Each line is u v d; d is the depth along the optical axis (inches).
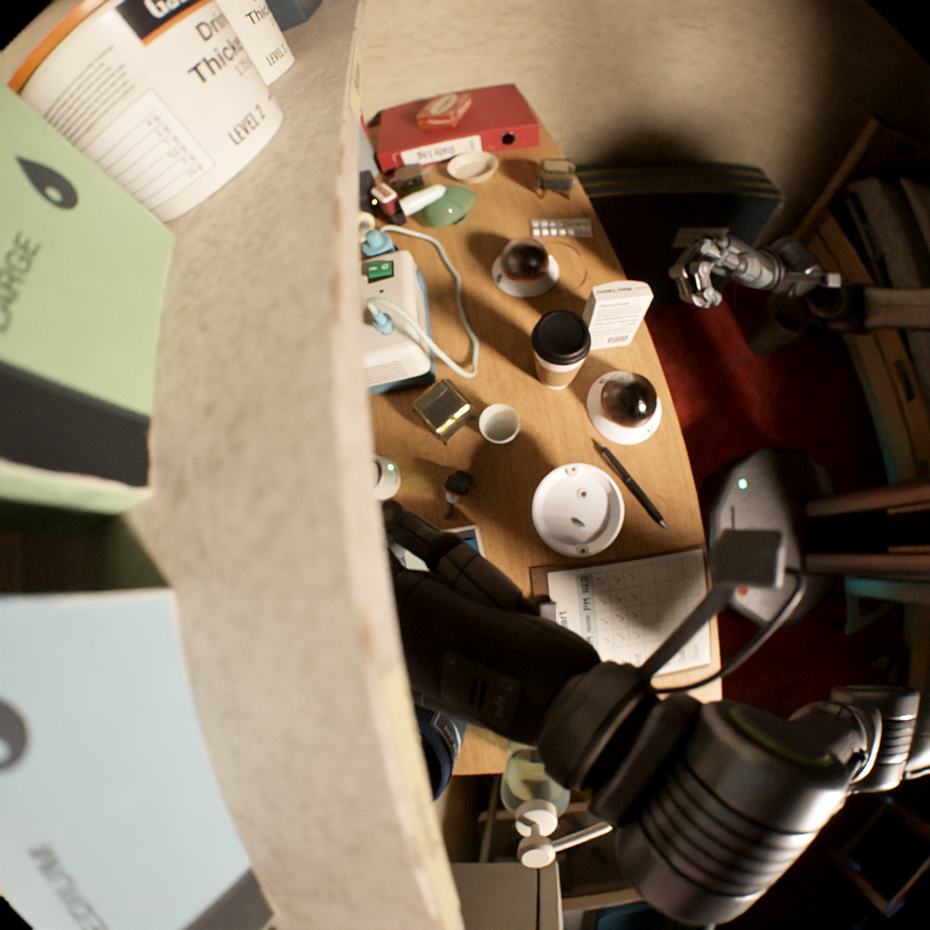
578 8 14.48
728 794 2.79
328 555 2.96
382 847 2.41
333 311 3.38
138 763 2.00
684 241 36.66
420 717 12.71
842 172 21.79
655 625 15.23
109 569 3.50
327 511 3.02
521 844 8.00
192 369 3.66
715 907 2.00
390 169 22.72
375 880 2.33
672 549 15.83
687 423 48.32
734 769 2.93
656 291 47.67
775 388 46.21
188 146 3.42
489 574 7.12
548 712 5.29
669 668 14.71
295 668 2.84
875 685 6.90
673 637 4.77
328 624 2.86
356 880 2.36
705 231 34.51
